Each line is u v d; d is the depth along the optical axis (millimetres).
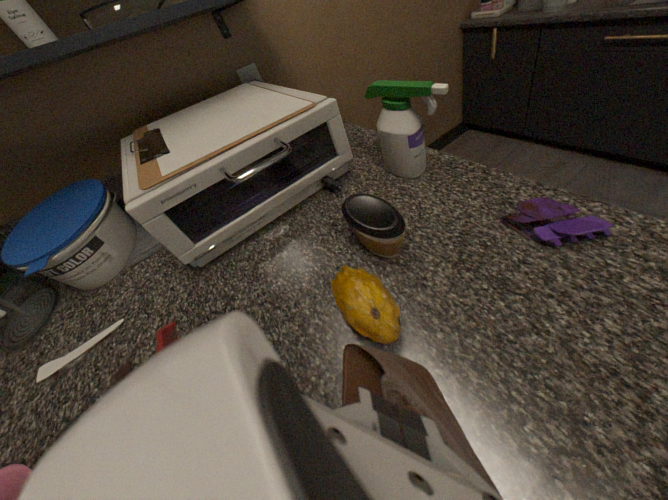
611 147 892
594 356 194
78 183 478
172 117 494
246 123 364
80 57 495
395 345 232
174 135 406
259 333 57
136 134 470
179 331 299
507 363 203
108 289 382
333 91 826
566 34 818
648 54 714
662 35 664
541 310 224
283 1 651
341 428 87
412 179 395
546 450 166
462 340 222
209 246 335
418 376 195
